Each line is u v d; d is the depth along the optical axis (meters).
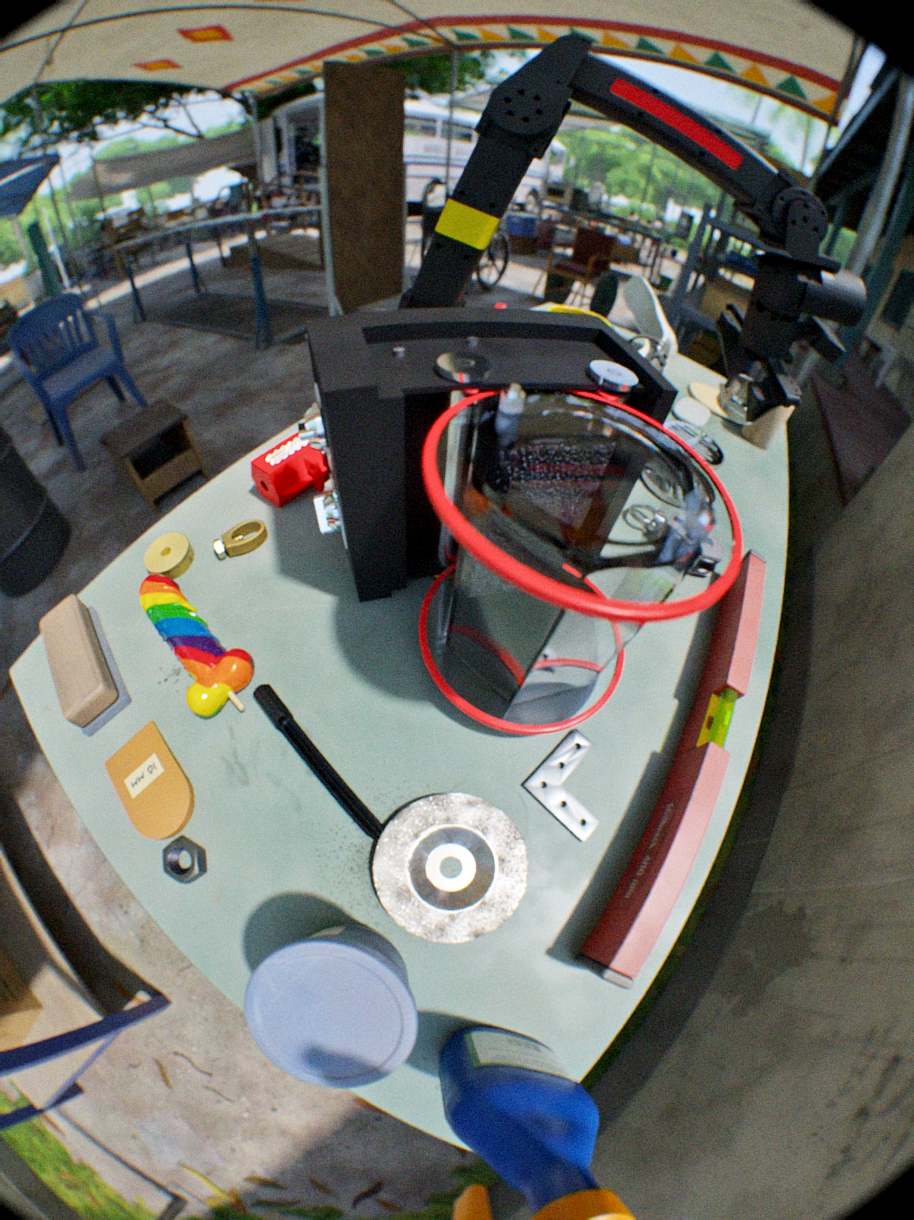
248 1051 0.596
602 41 0.815
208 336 2.419
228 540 0.359
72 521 1.419
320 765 0.271
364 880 0.241
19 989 0.386
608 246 2.133
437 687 0.314
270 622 0.337
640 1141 0.313
